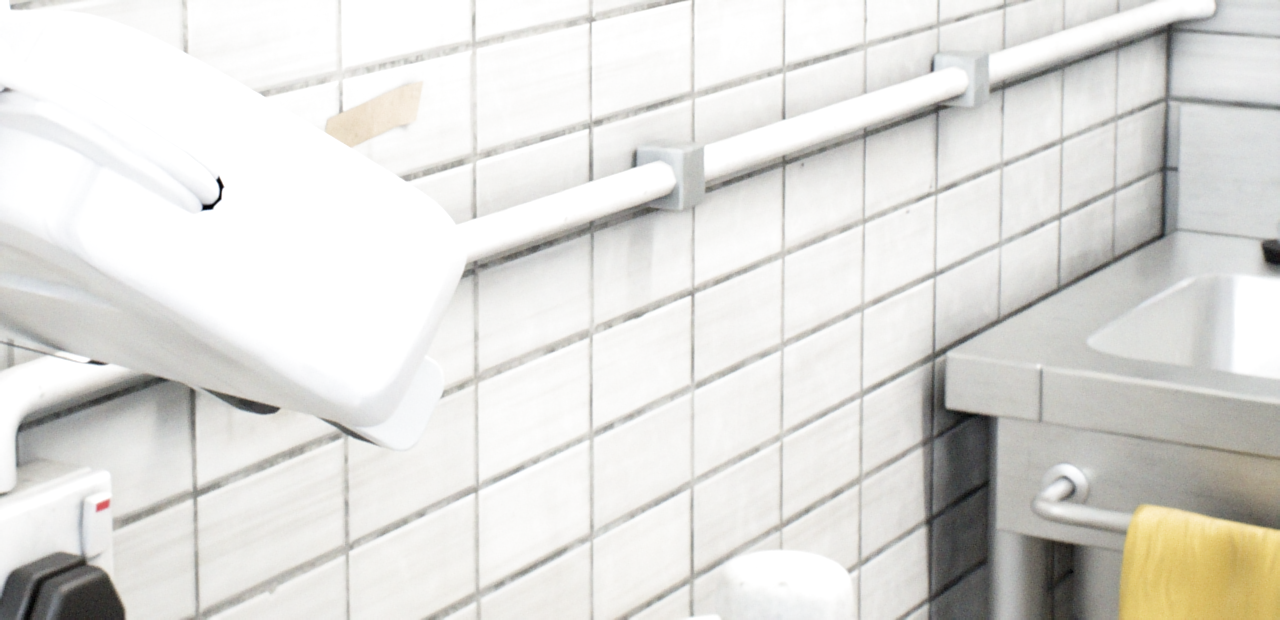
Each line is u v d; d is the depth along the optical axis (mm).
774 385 1492
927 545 1678
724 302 1437
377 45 1162
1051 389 1607
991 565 1675
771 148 1416
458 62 1214
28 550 947
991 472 1670
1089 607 1657
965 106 1627
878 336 1600
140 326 436
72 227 402
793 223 1499
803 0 1492
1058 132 1815
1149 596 1540
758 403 1477
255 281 412
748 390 1467
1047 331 1688
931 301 1660
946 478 1696
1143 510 1546
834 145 1535
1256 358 1840
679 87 1383
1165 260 1878
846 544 1581
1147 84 1951
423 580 1217
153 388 1053
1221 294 1841
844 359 1563
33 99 394
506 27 1245
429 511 1217
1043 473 1638
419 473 1209
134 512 1048
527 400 1280
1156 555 1536
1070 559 1883
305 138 417
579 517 1327
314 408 429
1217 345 1845
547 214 1239
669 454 1398
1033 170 1783
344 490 1162
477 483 1249
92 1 1010
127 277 405
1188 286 1815
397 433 505
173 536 1068
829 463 1555
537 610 1300
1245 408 1544
